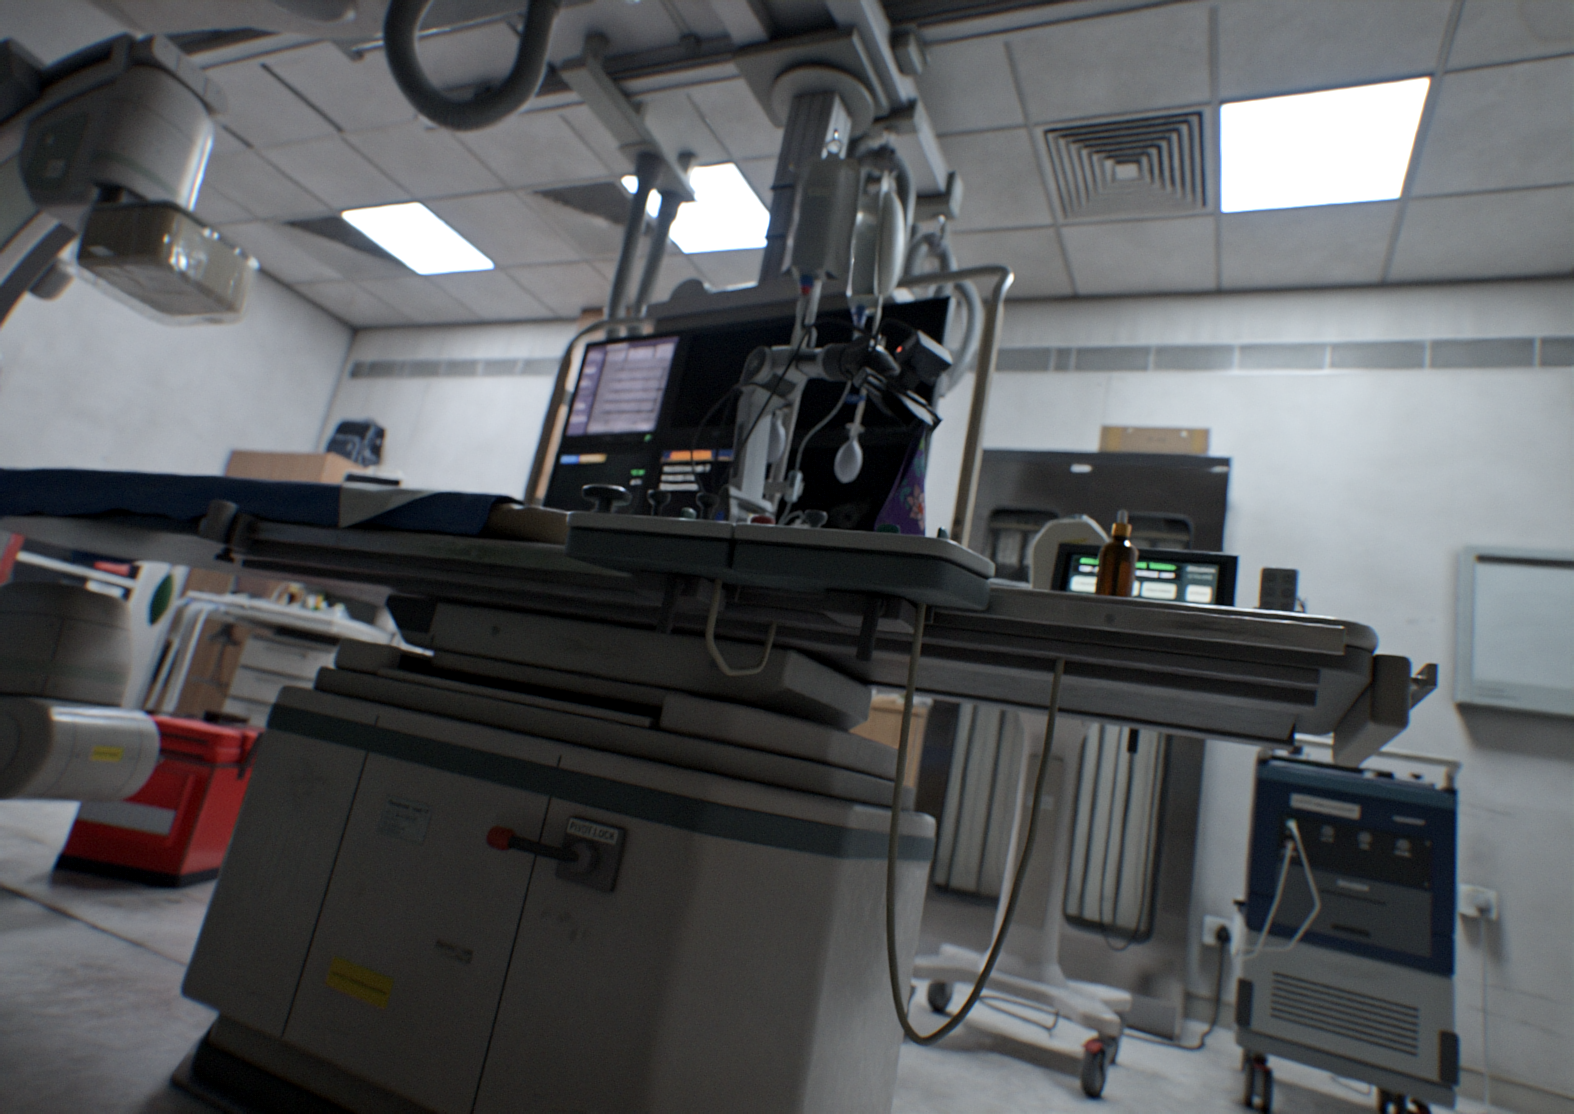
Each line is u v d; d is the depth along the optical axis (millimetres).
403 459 5847
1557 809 3084
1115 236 3826
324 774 1303
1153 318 4139
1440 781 3229
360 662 1415
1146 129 3219
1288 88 2942
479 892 1143
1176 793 3092
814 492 2409
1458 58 2731
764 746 1149
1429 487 3506
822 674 1325
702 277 4825
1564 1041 2918
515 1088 1047
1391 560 3486
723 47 3202
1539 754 3144
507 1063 1060
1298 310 3893
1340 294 3844
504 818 1160
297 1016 1199
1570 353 3451
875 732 3572
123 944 1805
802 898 1075
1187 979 3172
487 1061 1071
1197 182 3427
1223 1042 3080
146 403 5271
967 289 3589
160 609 4523
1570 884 3018
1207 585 1525
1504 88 2800
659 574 1118
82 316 4964
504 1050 1066
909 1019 2496
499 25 3352
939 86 3221
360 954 1187
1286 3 2661
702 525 1009
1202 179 3587
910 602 1043
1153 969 2970
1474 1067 2978
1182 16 2765
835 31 2750
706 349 2780
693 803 1059
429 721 1256
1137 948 3005
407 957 1157
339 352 6333
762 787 1083
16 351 4553
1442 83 2821
